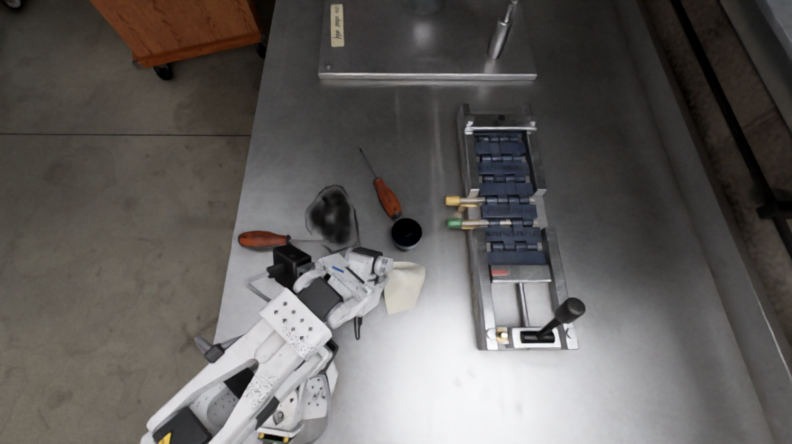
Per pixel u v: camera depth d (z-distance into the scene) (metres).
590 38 0.690
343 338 0.463
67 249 1.425
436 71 0.631
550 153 0.584
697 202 0.529
